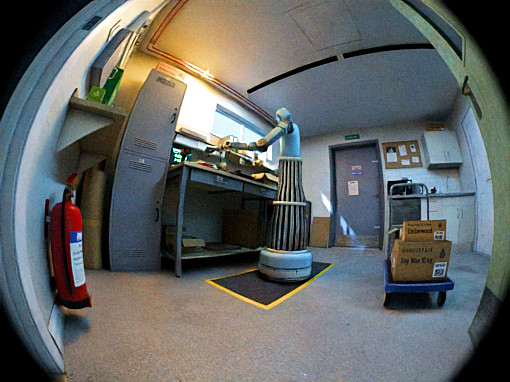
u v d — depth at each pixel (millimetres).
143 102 1143
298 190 1429
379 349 341
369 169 2943
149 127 1213
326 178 3423
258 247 2054
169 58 1541
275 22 1133
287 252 1318
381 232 2514
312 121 3127
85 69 295
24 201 131
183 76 1506
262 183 1932
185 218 1962
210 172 1466
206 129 2210
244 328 632
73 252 342
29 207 167
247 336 569
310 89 2210
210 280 1225
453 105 1096
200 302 847
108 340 308
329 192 3345
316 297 970
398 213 1926
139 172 1168
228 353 445
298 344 502
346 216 3179
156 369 279
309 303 890
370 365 276
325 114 2806
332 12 841
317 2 766
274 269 1283
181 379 270
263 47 1524
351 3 644
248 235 1970
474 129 706
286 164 1501
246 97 2495
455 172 1499
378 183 2793
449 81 794
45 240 272
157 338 442
